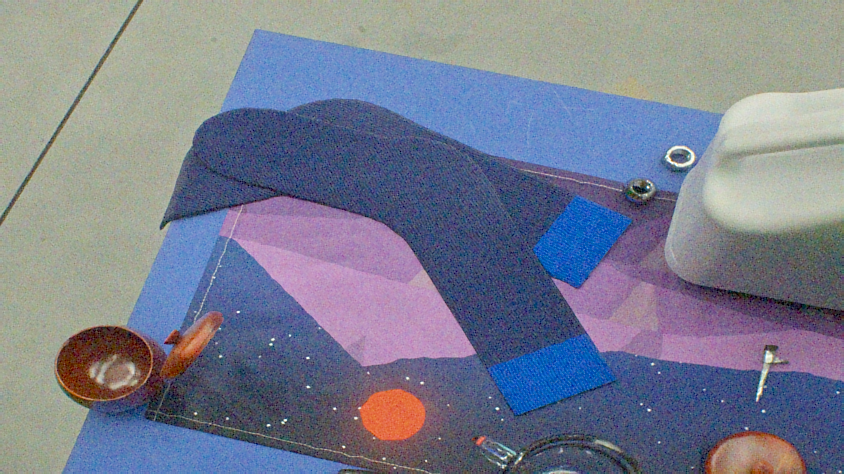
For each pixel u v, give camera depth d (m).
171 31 1.994
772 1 1.961
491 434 0.952
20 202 1.913
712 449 0.927
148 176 1.916
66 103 1.962
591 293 0.984
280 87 1.053
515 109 1.037
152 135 1.938
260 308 0.992
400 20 1.981
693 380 0.958
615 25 1.961
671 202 1.004
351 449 0.954
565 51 1.950
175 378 0.883
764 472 0.909
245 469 0.953
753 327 0.969
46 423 1.802
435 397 0.963
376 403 0.964
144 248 1.880
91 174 1.922
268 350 0.981
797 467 0.921
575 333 0.970
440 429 0.955
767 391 0.953
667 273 0.986
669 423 0.949
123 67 1.977
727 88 1.918
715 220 0.824
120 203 1.905
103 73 1.976
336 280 0.997
